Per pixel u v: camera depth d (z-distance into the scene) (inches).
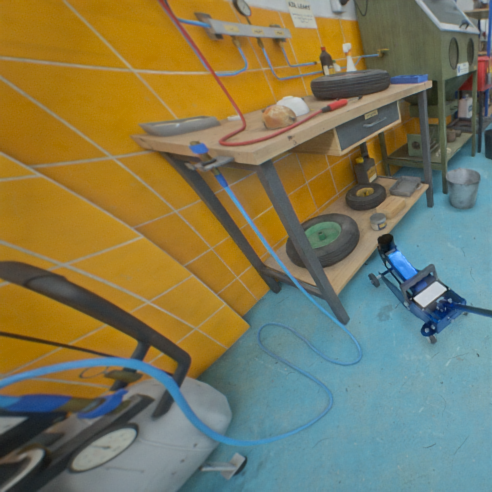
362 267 56.31
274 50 40.77
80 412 17.44
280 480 28.12
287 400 34.83
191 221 35.49
